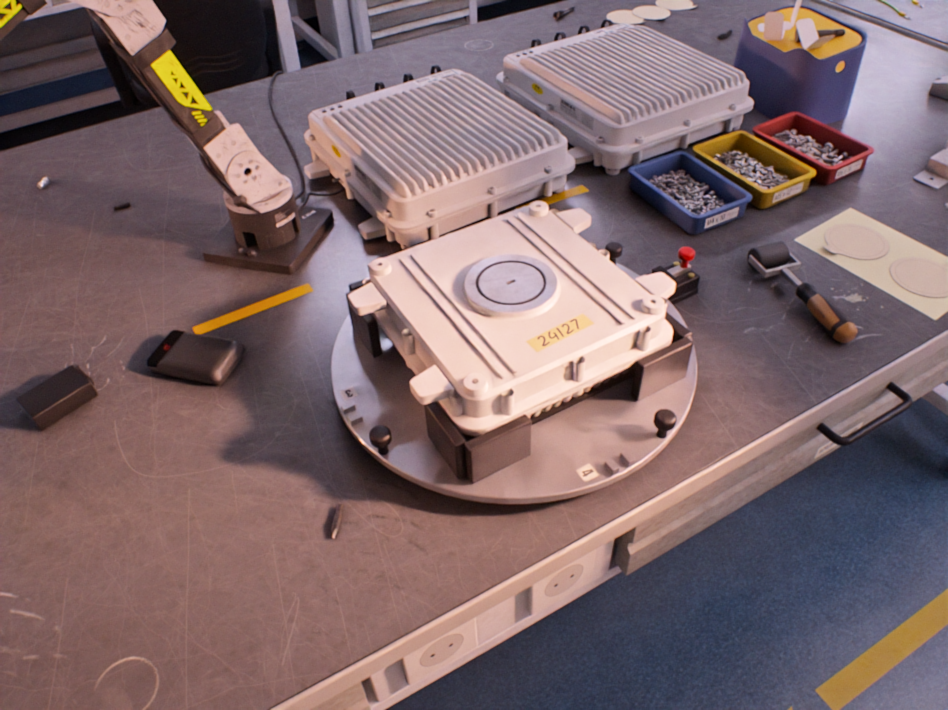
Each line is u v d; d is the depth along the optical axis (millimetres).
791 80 1207
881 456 1778
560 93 1195
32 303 999
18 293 1016
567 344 725
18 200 1199
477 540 703
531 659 1465
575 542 700
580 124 1174
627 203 1105
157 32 802
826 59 1168
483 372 703
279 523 727
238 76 2375
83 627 655
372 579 678
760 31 1271
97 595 677
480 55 1528
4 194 1215
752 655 1447
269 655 630
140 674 622
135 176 1235
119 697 608
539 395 718
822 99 1218
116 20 768
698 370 850
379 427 734
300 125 1338
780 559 1595
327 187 1177
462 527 714
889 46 1482
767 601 1527
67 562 704
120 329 950
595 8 1696
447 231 1052
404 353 772
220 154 927
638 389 769
